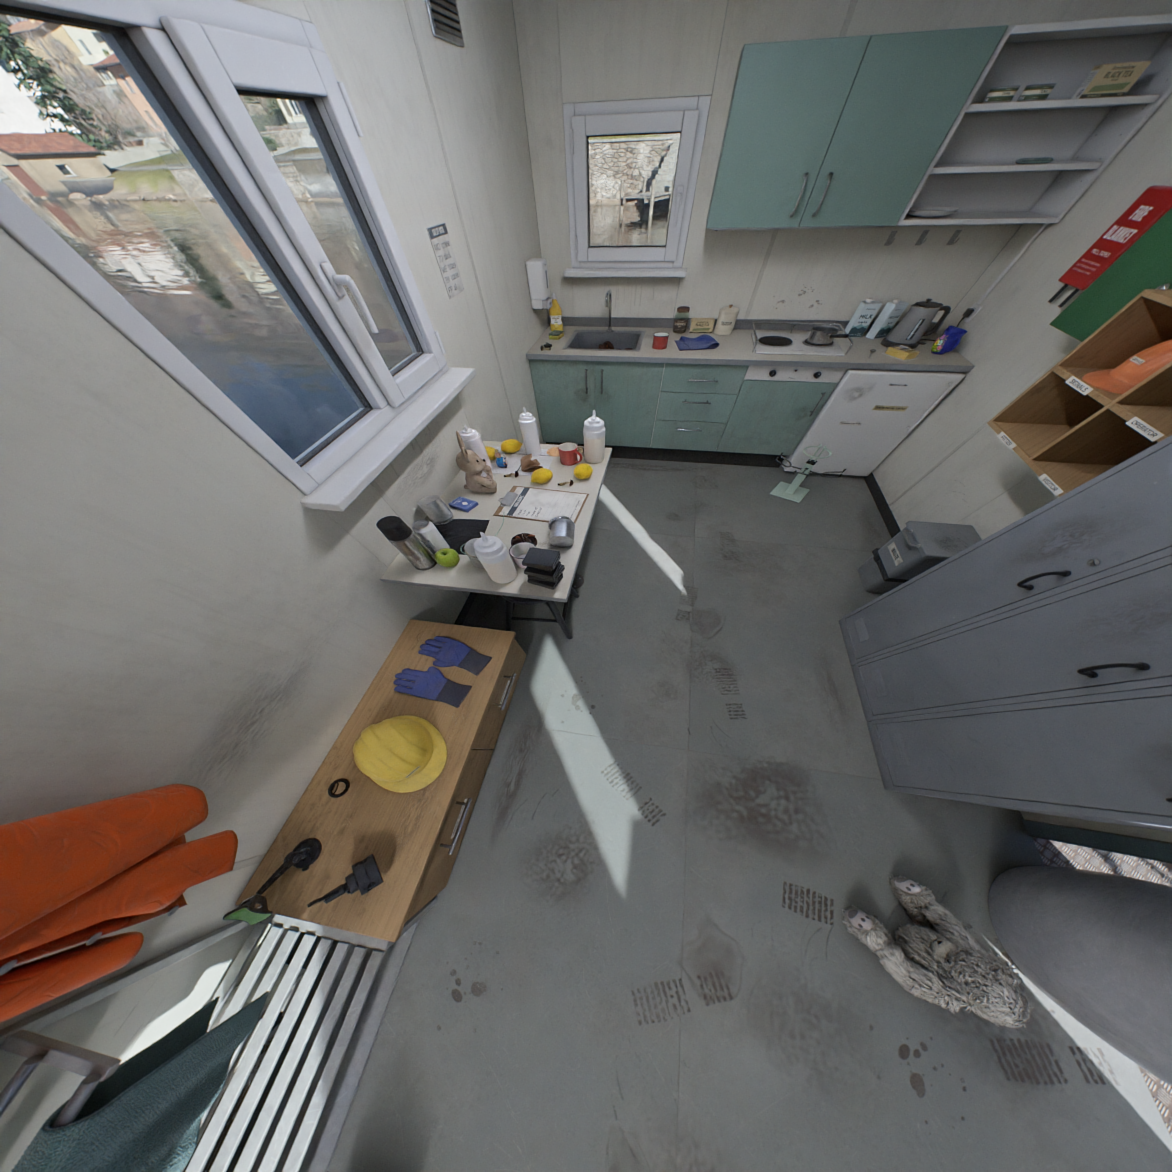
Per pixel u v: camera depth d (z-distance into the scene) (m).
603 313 2.282
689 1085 0.936
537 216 1.906
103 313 0.516
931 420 2.031
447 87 1.110
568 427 2.535
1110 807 0.748
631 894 1.176
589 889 1.187
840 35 1.328
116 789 0.626
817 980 1.046
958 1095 0.915
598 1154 0.876
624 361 2.034
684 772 1.399
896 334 1.935
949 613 1.194
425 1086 0.946
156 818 0.591
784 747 1.446
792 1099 0.918
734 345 2.070
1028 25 1.150
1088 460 1.133
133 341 0.551
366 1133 0.903
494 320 1.654
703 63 1.422
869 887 1.171
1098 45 1.269
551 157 1.708
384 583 1.222
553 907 1.161
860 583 1.961
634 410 2.335
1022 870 1.135
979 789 1.006
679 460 2.738
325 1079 0.772
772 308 2.128
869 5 1.271
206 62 0.558
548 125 1.621
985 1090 0.919
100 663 0.579
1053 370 1.141
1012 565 1.024
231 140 0.621
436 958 1.095
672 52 1.410
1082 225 1.426
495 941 1.115
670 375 2.090
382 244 0.964
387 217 0.940
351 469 0.950
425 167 1.078
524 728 1.521
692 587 1.975
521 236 1.774
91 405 0.524
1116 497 0.825
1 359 0.447
